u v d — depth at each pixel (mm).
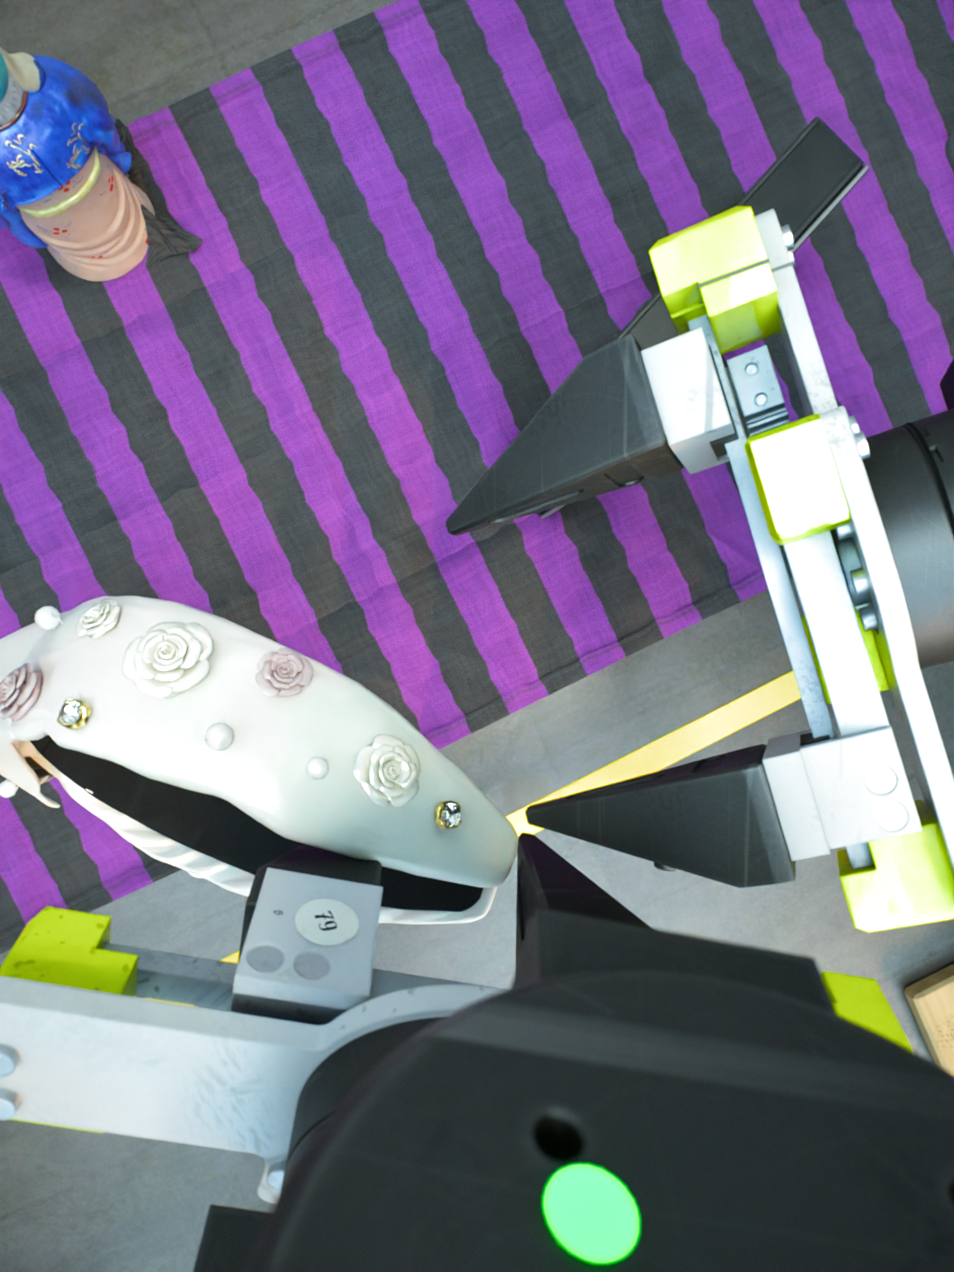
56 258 341
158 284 351
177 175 349
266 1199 159
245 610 361
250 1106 147
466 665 368
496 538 364
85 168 288
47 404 351
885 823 188
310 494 360
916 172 367
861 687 192
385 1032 138
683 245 195
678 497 369
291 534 360
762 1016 61
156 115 346
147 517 356
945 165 368
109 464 354
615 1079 54
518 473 215
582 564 368
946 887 193
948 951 389
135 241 339
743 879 192
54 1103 147
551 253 360
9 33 343
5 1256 372
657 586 371
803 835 190
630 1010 59
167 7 346
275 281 353
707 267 194
